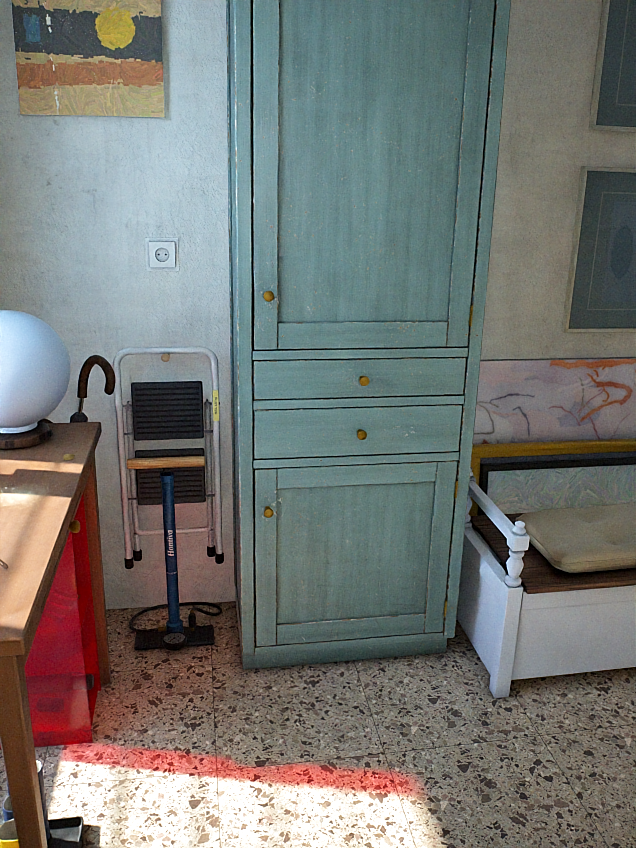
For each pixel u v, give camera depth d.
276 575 1.918
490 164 1.675
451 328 1.783
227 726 1.828
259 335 1.711
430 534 1.962
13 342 1.504
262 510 1.851
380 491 1.897
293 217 1.647
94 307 2.017
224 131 1.931
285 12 1.513
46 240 1.942
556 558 1.899
